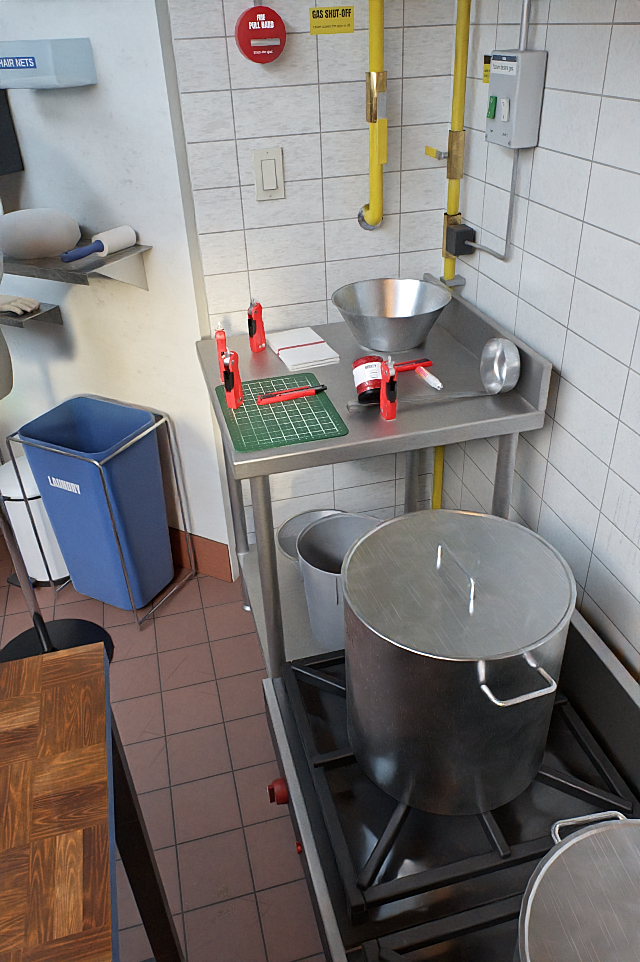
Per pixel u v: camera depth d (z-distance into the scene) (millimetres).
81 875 621
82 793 687
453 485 2130
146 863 1019
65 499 2038
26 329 2215
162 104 1617
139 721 1896
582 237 1312
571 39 1246
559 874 793
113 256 1758
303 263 1844
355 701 1195
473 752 1098
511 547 1196
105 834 652
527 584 1118
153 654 2095
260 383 1577
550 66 1317
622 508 1334
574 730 1339
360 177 1771
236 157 1677
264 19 1512
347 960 1082
